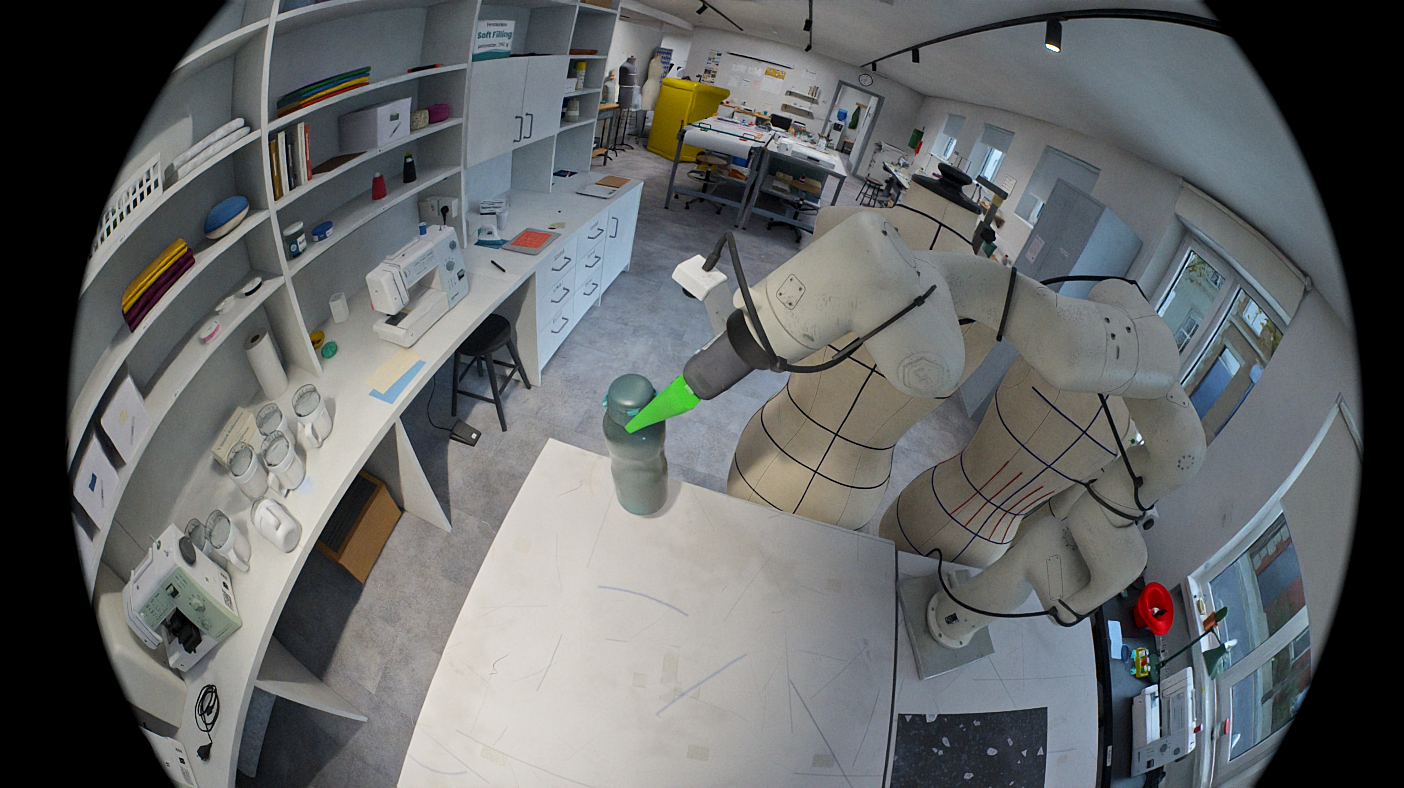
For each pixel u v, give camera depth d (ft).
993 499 2.670
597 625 1.937
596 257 7.662
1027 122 9.567
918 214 1.660
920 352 0.963
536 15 4.476
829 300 0.972
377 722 3.062
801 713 1.827
